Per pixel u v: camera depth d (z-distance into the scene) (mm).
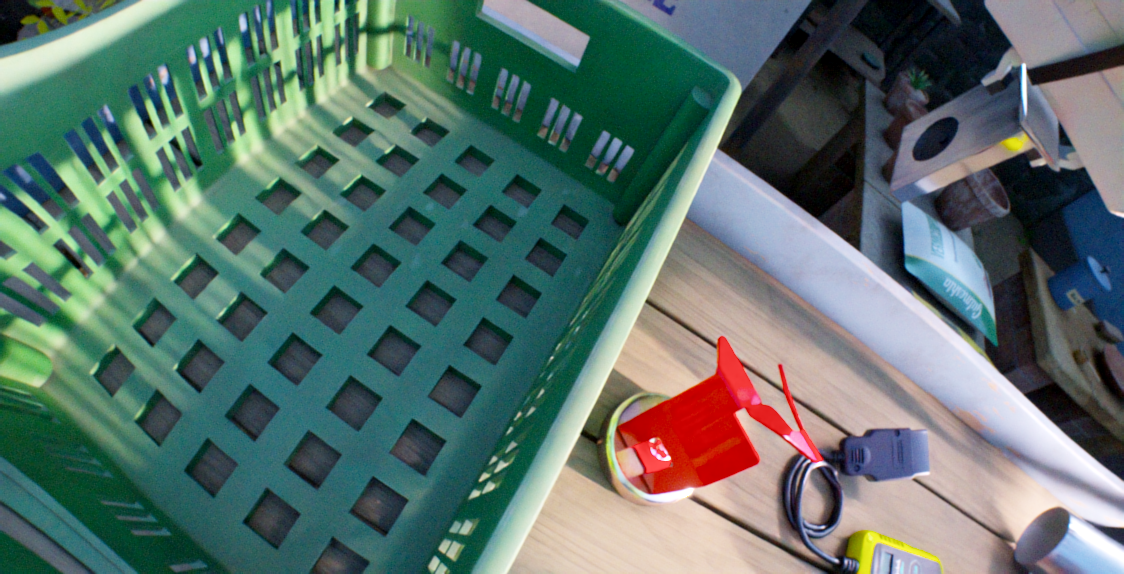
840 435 398
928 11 2197
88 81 168
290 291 294
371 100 388
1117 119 222
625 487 301
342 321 309
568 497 304
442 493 269
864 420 417
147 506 193
